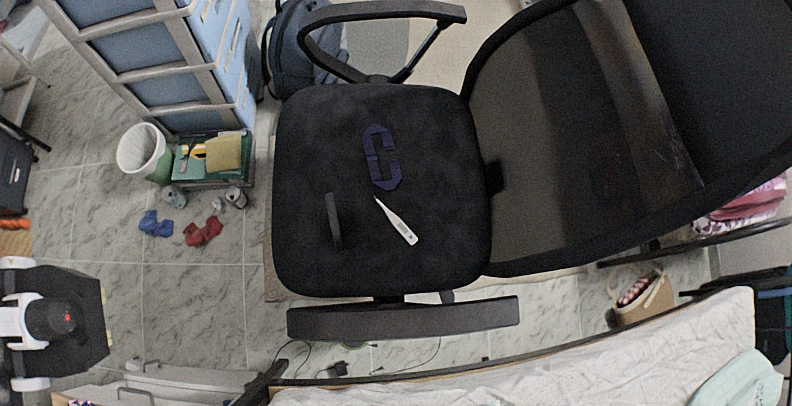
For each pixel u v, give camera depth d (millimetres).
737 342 721
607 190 403
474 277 670
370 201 674
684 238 836
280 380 768
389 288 643
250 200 1178
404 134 721
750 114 189
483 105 705
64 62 1243
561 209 469
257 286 1102
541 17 485
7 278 758
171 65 766
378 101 735
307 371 1045
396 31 1446
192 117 1060
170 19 592
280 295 1096
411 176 698
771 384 510
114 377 921
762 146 177
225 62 852
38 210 1031
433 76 1405
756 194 649
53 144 1121
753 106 183
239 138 1096
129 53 678
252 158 1162
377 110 729
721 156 237
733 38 189
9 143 856
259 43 1368
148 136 1024
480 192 710
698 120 269
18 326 634
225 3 790
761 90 169
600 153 422
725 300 787
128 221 1094
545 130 518
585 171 441
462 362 1108
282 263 642
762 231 598
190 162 1058
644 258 986
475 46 1489
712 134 248
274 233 668
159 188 1145
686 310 864
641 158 363
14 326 620
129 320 996
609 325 1201
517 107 577
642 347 689
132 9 545
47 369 733
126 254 1060
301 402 614
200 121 1097
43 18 1317
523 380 651
